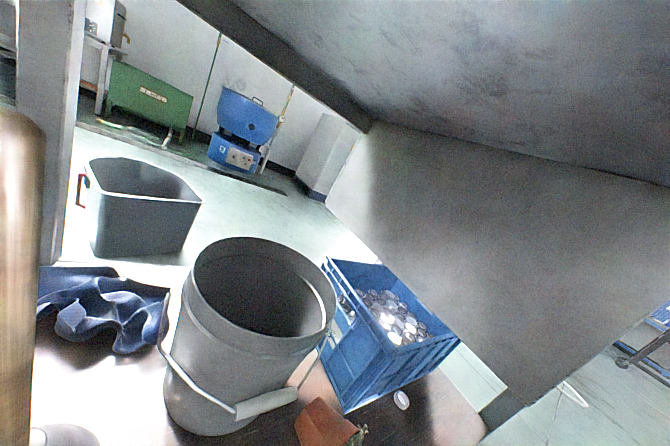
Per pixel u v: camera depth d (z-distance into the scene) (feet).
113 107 6.428
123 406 1.079
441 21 0.632
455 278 1.275
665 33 0.400
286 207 6.899
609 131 0.693
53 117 1.154
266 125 7.394
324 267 2.072
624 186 0.868
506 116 0.911
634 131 0.643
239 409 0.891
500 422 2.080
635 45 0.441
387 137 1.928
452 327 1.236
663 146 0.639
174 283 1.831
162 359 1.326
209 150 7.558
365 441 1.476
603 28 0.442
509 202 1.148
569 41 0.500
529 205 1.082
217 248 1.255
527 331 0.998
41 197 0.379
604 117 0.652
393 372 1.663
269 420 1.318
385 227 1.745
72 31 1.049
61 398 1.007
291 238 5.085
